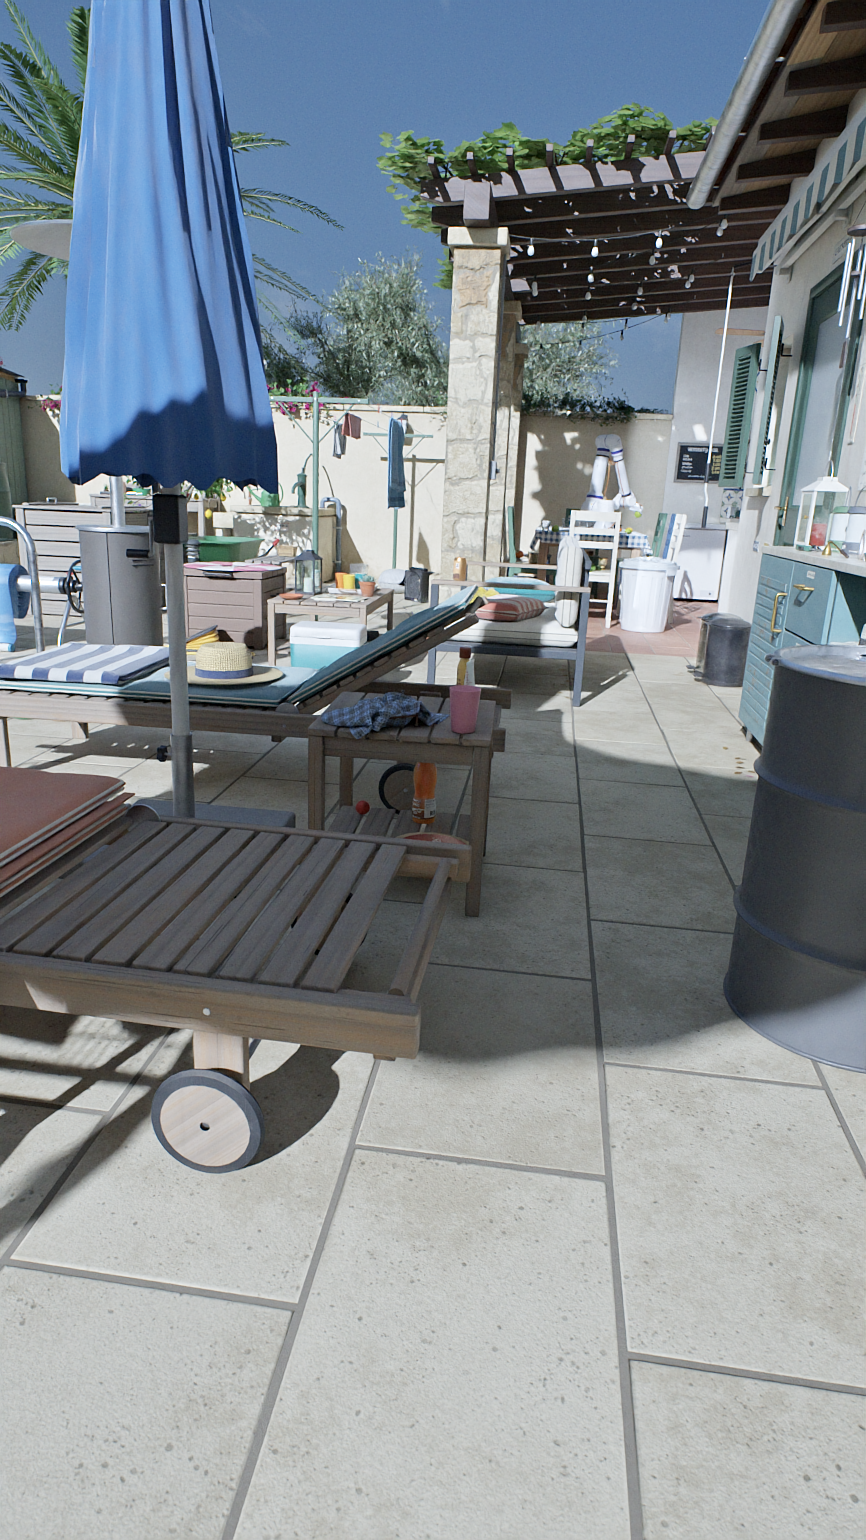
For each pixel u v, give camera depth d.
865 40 3.610
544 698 4.787
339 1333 1.116
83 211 1.934
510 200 6.206
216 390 2.019
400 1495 0.938
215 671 3.104
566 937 2.159
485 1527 0.912
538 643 4.635
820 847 1.628
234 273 2.038
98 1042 1.676
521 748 3.800
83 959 1.362
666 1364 1.095
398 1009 1.257
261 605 5.776
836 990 1.661
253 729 2.918
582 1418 1.025
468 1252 1.244
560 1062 1.676
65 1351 1.077
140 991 1.309
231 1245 1.238
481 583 4.504
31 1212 1.280
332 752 2.162
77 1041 1.676
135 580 4.409
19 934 1.421
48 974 1.327
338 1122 1.488
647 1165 1.422
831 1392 1.066
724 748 3.922
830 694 1.571
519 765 3.547
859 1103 1.595
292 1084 1.579
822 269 4.464
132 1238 1.242
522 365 9.834
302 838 1.864
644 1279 1.213
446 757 2.137
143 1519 0.905
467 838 2.401
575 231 6.676
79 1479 0.939
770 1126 1.524
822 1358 1.111
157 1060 1.629
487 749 2.112
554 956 2.066
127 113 1.879
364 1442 0.989
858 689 1.531
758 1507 0.940
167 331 1.944
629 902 2.362
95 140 1.891
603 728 4.194
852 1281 1.224
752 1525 0.923
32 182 12.789
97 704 2.958
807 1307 1.181
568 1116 1.529
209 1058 1.365
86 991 1.325
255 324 2.112
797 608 3.267
